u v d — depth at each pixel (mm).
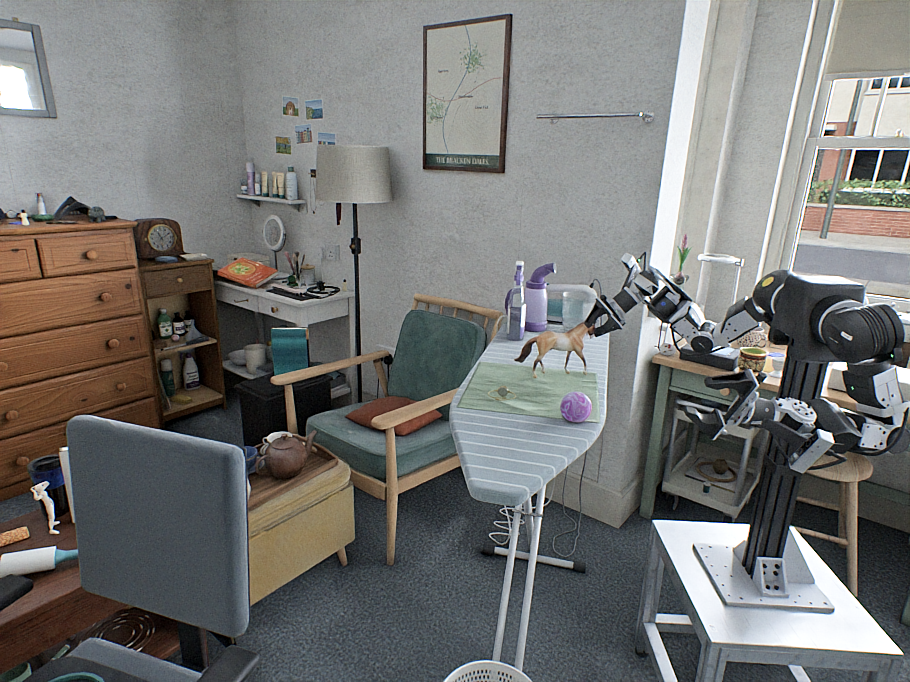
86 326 2630
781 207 2608
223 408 3454
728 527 1689
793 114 2477
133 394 2855
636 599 2061
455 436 1269
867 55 2300
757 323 1462
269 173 3434
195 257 3119
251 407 2593
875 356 1142
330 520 2028
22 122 2669
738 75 2429
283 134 3270
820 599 1412
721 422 1124
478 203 2540
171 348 3148
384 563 2201
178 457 1081
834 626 1346
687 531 1664
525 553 2228
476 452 1193
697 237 2609
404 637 1871
